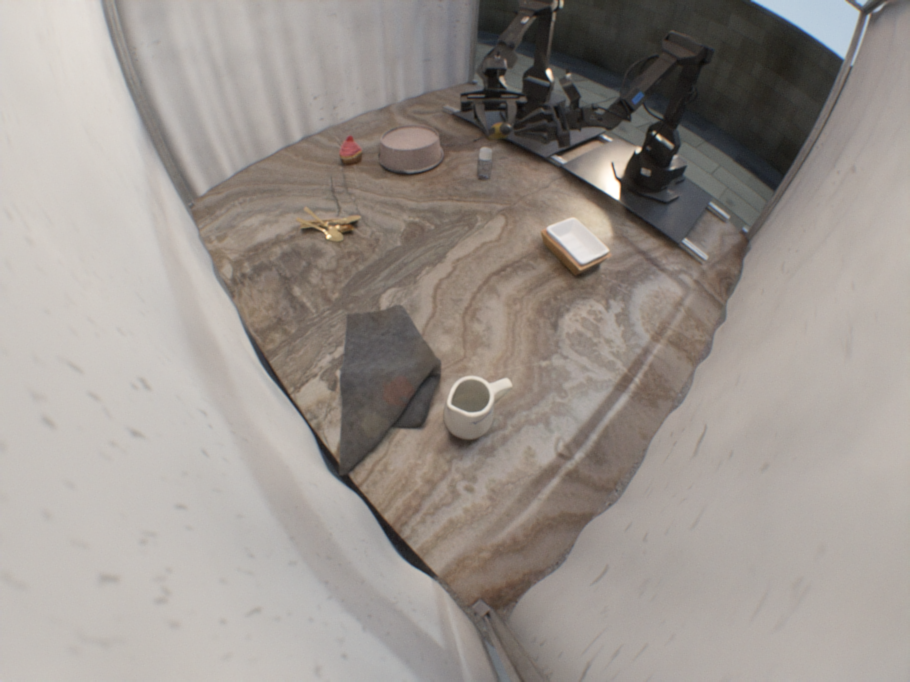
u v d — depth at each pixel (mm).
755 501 159
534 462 496
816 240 318
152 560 55
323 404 531
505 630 274
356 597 164
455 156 902
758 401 264
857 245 187
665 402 547
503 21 5158
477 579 407
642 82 558
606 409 540
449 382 559
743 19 2219
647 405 544
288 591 110
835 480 98
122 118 254
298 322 607
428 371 517
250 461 171
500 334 607
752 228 785
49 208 72
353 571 207
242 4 507
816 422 154
